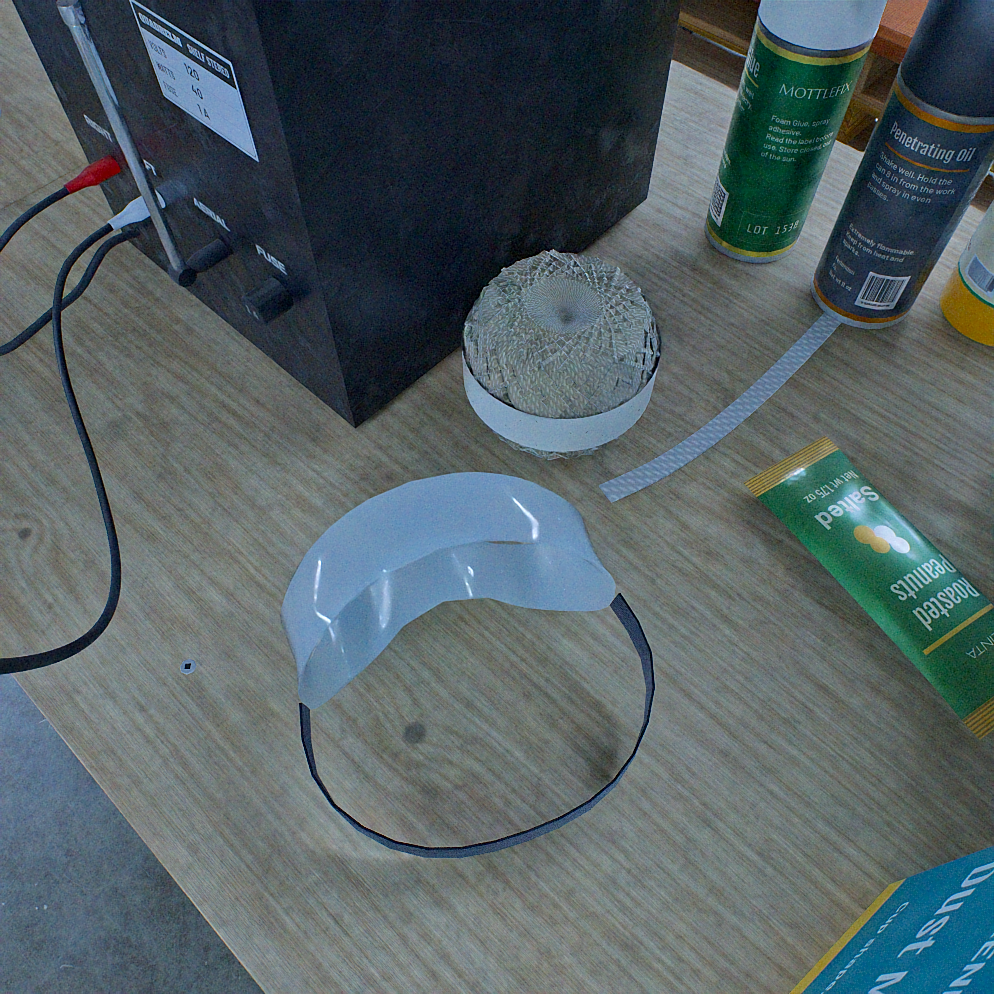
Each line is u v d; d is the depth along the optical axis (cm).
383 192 40.2
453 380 53.3
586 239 58.0
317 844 39.0
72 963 147.4
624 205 59.2
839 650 43.8
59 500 48.8
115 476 49.6
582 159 51.6
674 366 53.9
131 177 50.1
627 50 48.3
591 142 51.2
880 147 46.7
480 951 36.7
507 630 44.5
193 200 45.5
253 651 43.9
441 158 41.9
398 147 39.2
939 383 53.1
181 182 45.0
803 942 36.8
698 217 61.2
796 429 51.2
